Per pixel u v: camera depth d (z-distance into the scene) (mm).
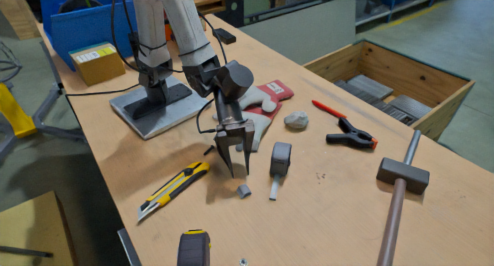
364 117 839
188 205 617
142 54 724
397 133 786
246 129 592
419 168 635
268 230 573
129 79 1003
